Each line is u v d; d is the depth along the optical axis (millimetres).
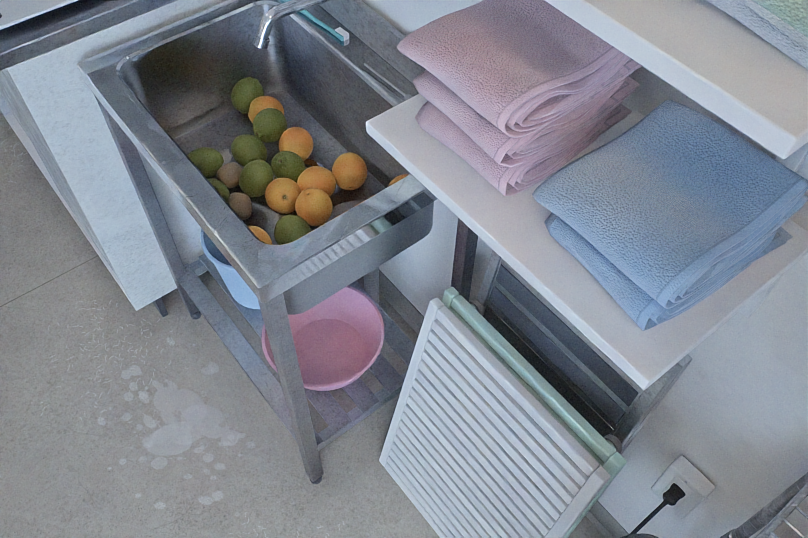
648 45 468
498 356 1242
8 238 2037
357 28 1282
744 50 463
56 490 1624
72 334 1859
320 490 1630
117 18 1273
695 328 694
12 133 2280
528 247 748
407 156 822
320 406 1543
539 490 1227
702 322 698
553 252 745
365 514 1600
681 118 735
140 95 1326
